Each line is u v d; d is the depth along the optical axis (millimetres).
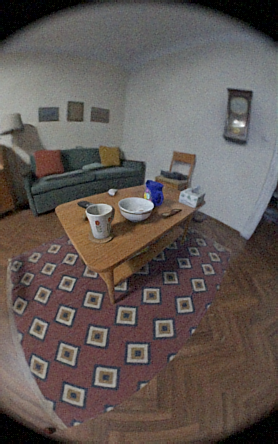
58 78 770
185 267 864
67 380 195
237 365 232
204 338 424
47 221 1227
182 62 687
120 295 649
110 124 1998
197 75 736
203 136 1240
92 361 312
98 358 331
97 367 291
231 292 658
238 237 1279
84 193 1612
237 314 507
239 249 1076
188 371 281
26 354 220
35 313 431
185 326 495
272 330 315
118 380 250
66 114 1337
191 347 392
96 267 285
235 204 1290
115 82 1392
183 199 698
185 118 1275
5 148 893
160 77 1076
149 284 732
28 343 274
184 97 1088
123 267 631
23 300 464
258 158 846
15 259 694
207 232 1317
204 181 1521
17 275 587
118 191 797
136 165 2175
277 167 694
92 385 207
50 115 1160
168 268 852
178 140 1534
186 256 965
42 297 529
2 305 370
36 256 780
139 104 1654
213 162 1311
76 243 348
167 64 833
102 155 1987
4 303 388
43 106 981
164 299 644
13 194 1257
